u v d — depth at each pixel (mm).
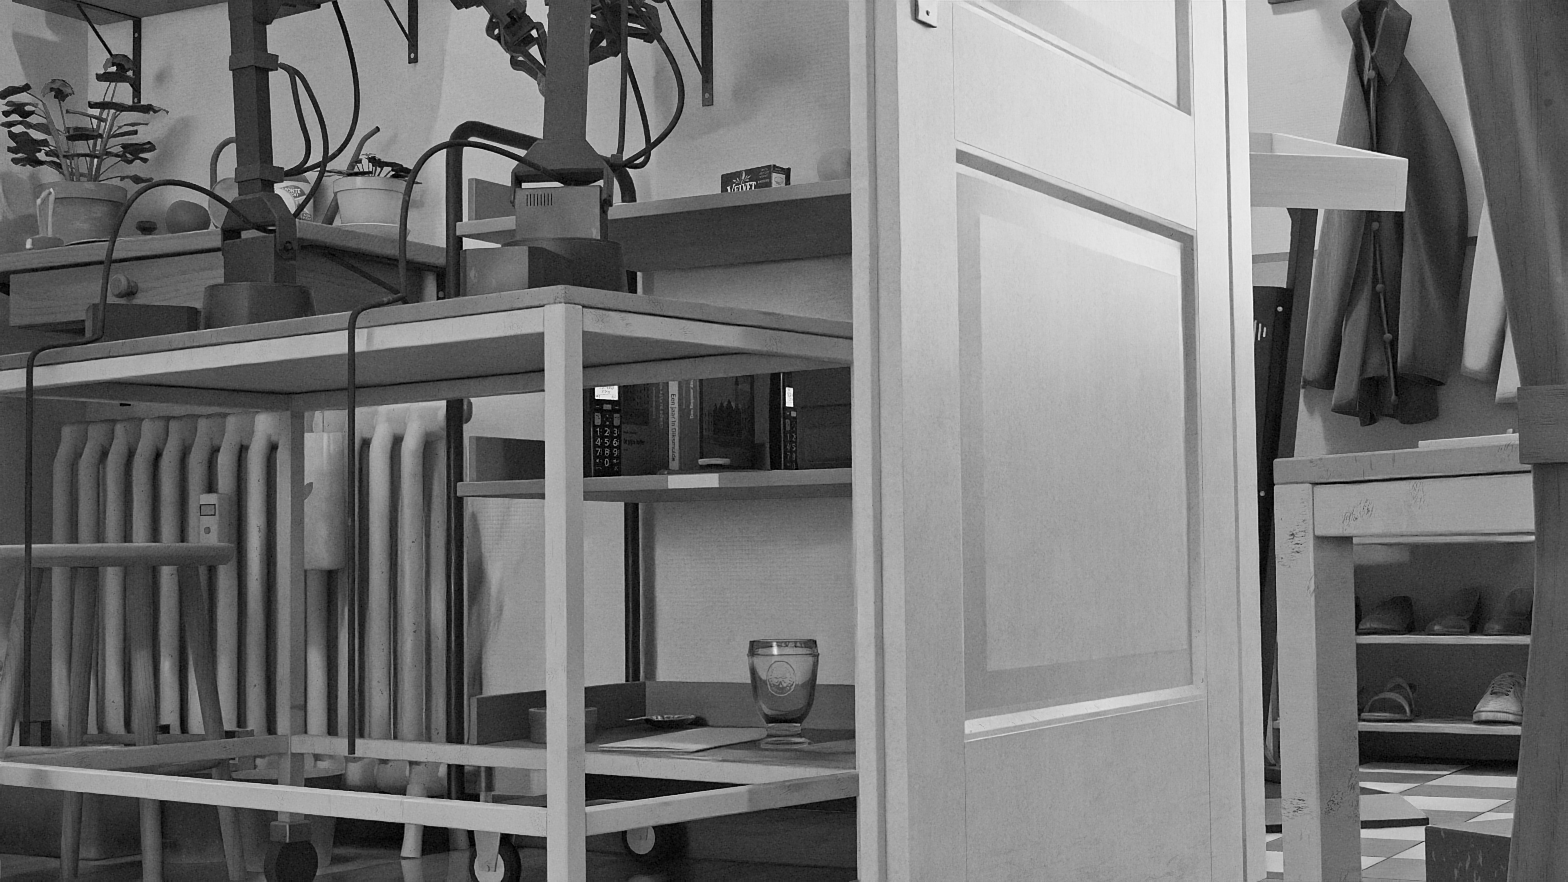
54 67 3705
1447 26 4541
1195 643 2550
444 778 3151
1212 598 2582
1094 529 2280
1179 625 2492
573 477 1891
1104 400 2318
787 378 2930
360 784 3199
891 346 1904
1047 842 2133
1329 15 4666
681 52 3160
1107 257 2342
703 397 2864
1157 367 2462
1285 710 1331
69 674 3499
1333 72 4656
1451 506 1214
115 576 3438
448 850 3196
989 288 2074
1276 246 4701
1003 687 2075
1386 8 4483
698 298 3127
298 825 2789
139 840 3098
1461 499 1207
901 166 1913
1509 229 580
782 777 2284
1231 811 2611
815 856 2975
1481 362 4351
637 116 3193
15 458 3602
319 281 3162
